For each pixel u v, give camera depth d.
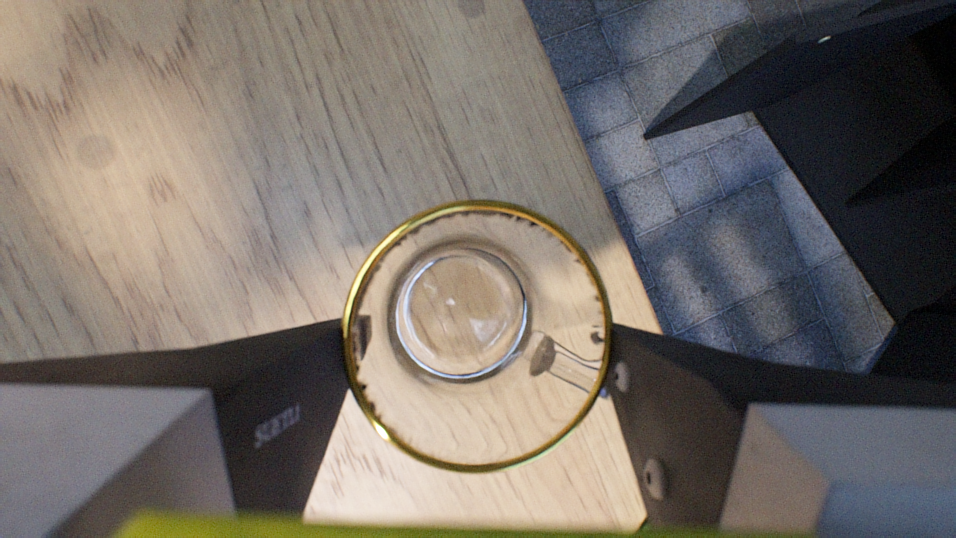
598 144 0.967
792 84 0.809
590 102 0.966
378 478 0.170
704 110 0.804
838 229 1.002
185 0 0.165
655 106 0.984
